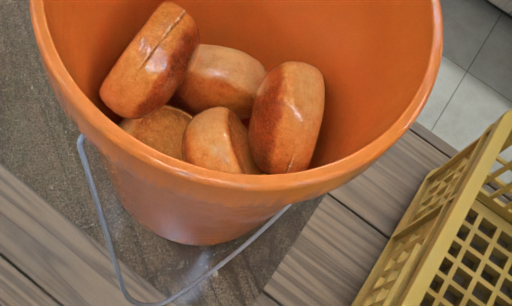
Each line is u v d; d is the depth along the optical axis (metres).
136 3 0.515
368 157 0.331
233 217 0.429
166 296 0.555
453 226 0.457
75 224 0.571
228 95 0.548
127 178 0.415
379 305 0.507
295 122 0.471
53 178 0.584
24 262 0.550
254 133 0.500
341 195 0.624
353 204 0.622
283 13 0.538
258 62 0.567
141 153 0.312
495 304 0.600
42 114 0.610
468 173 0.489
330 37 0.508
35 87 0.621
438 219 0.486
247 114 0.580
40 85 0.623
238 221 0.450
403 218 0.607
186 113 0.570
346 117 0.483
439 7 0.383
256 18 0.560
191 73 0.543
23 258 0.551
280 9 0.537
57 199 0.576
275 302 0.570
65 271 0.552
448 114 1.600
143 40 0.463
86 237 0.567
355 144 0.419
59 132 0.605
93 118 0.316
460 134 1.580
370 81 0.453
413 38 0.399
